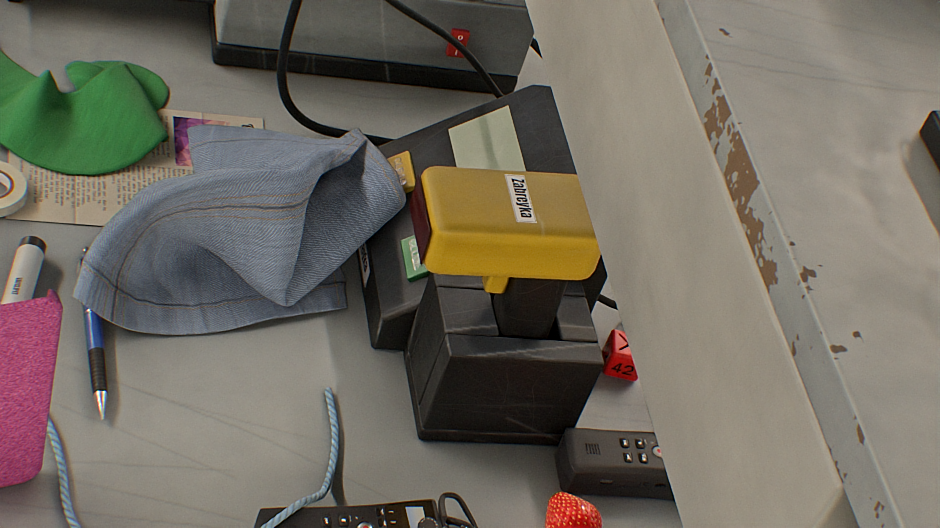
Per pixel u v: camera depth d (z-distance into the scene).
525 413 1.042
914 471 0.486
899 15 0.672
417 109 1.284
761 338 0.558
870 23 0.662
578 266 0.965
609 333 1.163
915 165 0.599
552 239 0.948
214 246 1.078
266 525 0.929
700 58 0.620
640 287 0.659
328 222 1.104
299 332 1.084
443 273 0.953
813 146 0.590
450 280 1.036
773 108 0.600
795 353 0.535
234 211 1.052
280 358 1.064
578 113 0.740
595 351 1.026
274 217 1.051
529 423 1.050
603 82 0.713
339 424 1.038
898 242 0.563
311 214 1.114
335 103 1.263
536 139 1.123
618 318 1.176
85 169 1.134
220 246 1.075
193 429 1.004
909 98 0.630
